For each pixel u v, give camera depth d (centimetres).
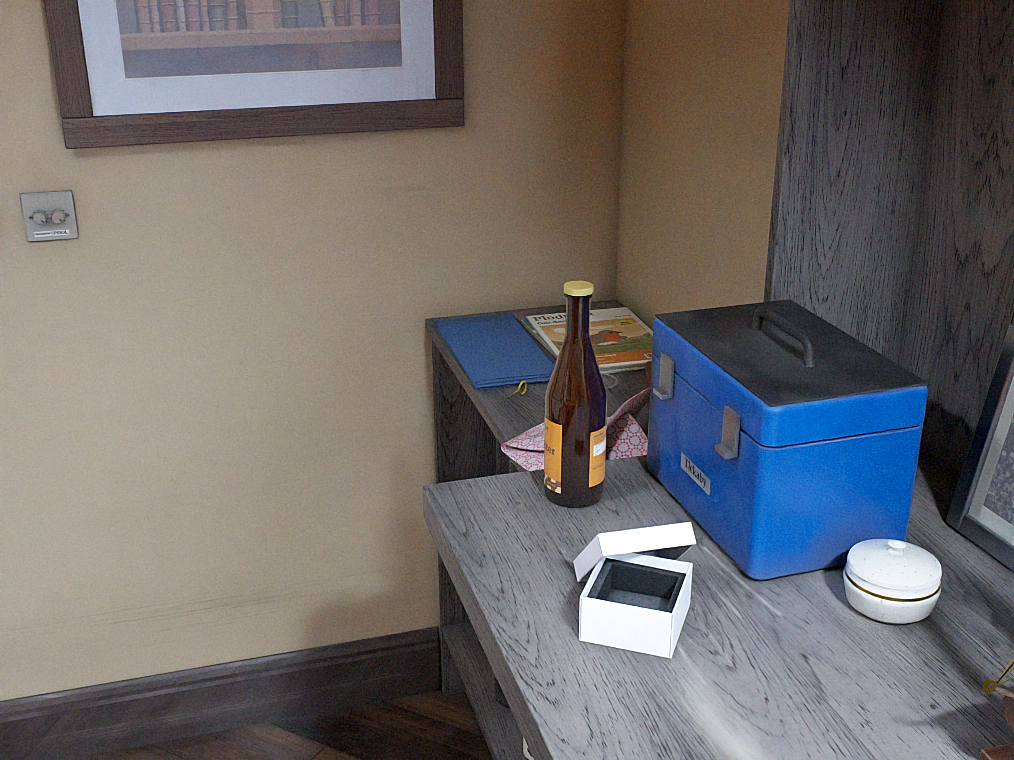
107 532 231.0
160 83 201.4
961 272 131.4
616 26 221.8
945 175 132.2
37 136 200.2
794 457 110.7
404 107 213.3
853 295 140.0
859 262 138.4
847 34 127.0
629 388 198.0
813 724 96.3
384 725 255.1
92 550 231.5
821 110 129.5
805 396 109.8
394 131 217.3
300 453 236.4
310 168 215.5
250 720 254.7
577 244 236.4
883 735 95.1
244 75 204.8
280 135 209.0
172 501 232.4
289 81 207.3
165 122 202.6
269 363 227.4
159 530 234.0
